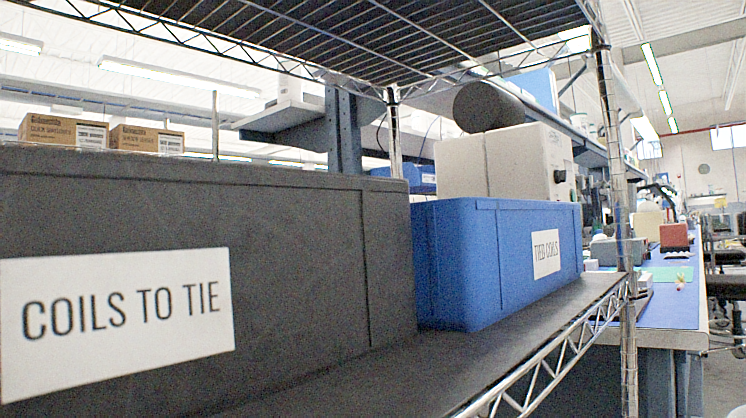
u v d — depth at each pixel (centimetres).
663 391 64.4
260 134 160.4
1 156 13.2
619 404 85.2
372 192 29.0
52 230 14.4
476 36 67.2
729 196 1170.7
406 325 30.5
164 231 17.9
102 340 15.3
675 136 1273.0
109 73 789.9
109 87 873.1
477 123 96.7
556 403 94.4
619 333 67.5
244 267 20.9
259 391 21.3
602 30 62.7
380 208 29.5
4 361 12.8
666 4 638.3
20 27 585.3
